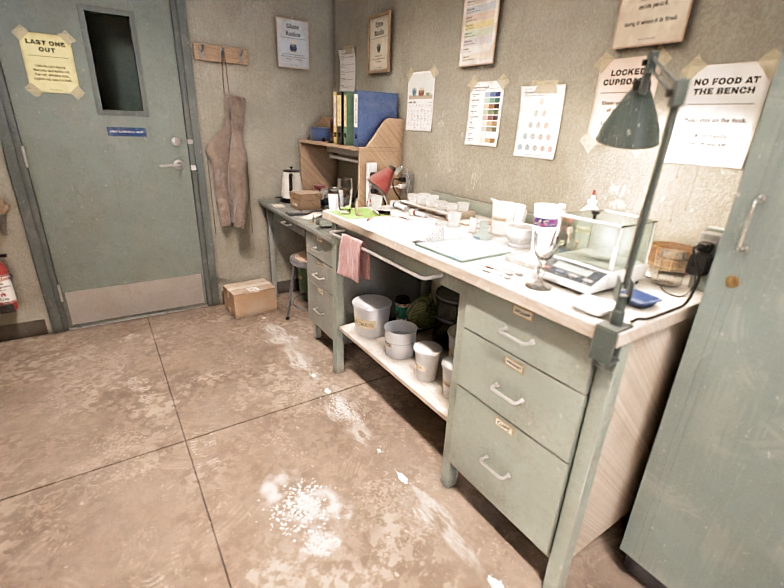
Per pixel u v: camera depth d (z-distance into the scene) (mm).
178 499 1560
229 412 2031
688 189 1364
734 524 1052
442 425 2009
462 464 1523
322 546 1411
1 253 2421
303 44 2917
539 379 1164
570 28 1595
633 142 1100
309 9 2889
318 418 2018
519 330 1194
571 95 1636
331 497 1597
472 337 1363
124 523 1459
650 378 1161
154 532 1433
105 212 2632
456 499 1612
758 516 1007
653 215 1464
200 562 1343
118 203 2653
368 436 1917
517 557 1404
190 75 2628
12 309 2447
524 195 1896
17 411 1974
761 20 1153
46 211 2474
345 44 2918
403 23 2379
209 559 1354
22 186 2367
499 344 1268
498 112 1936
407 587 1298
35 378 2221
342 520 1507
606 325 946
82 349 2510
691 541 1146
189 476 1661
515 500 1325
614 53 1480
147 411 2013
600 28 1505
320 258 2400
